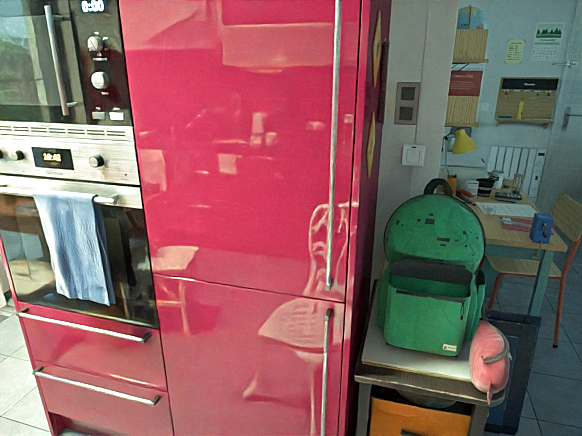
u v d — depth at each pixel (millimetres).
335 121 914
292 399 1275
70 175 1227
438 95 1469
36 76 1163
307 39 911
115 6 1011
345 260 1066
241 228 1121
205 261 1192
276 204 1068
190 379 1372
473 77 2170
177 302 1275
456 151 2227
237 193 1089
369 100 1012
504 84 4011
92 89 1107
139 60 1041
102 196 1218
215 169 1083
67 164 1215
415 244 1216
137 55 1038
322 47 908
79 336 1459
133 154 1140
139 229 1221
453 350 1200
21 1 1079
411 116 1509
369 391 1276
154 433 1523
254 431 1370
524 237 1910
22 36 1133
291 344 1205
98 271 1243
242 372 1296
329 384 1215
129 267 1282
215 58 984
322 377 1214
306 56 924
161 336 1343
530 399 1944
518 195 2479
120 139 1135
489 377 1037
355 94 922
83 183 1222
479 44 2082
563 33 3793
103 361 1467
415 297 1184
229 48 967
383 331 1367
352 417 1533
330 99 941
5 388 1999
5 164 1287
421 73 1463
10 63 1174
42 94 1178
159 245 1220
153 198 1170
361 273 1276
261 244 1120
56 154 1214
